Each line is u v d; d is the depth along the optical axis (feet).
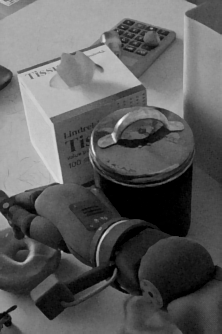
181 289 1.638
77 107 2.437
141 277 1.702
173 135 2.180
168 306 1.654
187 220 2.389
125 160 2.116
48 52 3.401
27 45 3.460
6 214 2.127
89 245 1.924
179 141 2.165
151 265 1.674
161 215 2.239
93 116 2.450
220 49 2.229
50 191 2.083
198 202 2.588
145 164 2.101
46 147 2.636
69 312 2.258
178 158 2.120
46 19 3.635
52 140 2.487
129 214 2.232
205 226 2.497
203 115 2.508
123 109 2.313
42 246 2.364
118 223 1.891
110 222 1.904
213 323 1.562
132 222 1.851
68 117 2.399
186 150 2.147
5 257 2.332
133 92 2.481
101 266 1.767
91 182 2.675
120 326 2.206
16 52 3.420
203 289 1.631
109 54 2.670
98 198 2.141
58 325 2.223
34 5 3.753
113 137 2.176
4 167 2.800
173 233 2.342
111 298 2.289
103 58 2.653
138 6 3.675
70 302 1.584
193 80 2.445
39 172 2.765
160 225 2.274
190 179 2.262
